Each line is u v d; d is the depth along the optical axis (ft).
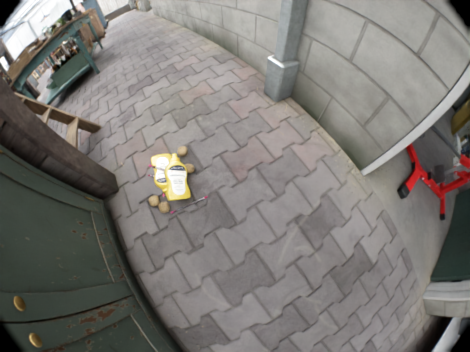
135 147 2.615
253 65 3.245
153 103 3.009
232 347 1.452
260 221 2.109
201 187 2.308
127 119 2.897
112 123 2.901
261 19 2.097
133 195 2.291
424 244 1.670
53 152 1.060
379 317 1.362
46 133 0.980
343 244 1.917
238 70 3.289
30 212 0.647
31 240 0.551
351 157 2.348
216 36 3.622
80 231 1.241
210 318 1.638
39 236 0.660
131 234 2.066
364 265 1.762
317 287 1.745
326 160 2.399
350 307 1.540
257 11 2.007
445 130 2.793
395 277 1.582
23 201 0.595
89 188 1.834
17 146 0.624
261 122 2.696
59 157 1.155
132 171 2.442
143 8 8.225
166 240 2.039
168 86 3.208
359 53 1.250
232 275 1.863
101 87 3.575
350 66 1.481
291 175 2.326
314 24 1.457
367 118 1.707
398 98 1.137
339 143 2.453
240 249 1.985
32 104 1.243
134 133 2.738
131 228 2.100
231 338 1.514
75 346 0.326
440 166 1.727
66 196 1.226
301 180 2.295
